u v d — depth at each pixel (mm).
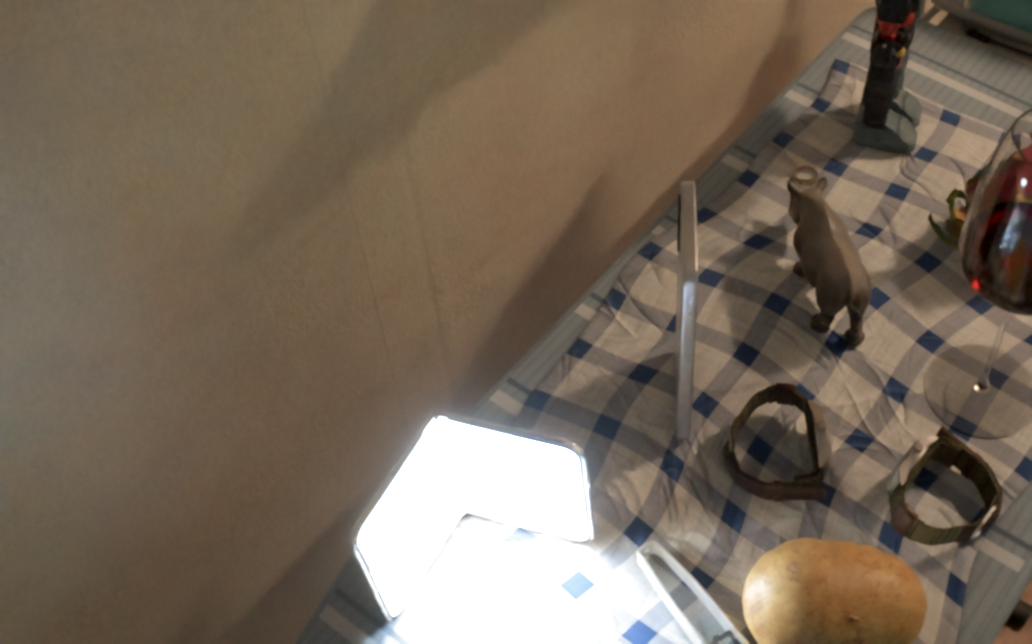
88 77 584
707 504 818
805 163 1007
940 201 980
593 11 912
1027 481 822
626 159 1062
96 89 591
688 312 743
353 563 796
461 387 1022
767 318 912
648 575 777
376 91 762
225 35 642
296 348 821
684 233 738
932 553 792
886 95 971
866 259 944
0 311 606
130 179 636
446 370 990
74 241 625
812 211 900
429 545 778
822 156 1012
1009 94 1056
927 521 807
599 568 791
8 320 613
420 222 865
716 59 1106
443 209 880
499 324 1023
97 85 591
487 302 991
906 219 968
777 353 892
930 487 822
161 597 827
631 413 863
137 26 593
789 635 703
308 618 1001
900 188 989
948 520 805
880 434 849
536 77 895
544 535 806
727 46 1111
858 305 868
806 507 815
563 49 905
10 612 712
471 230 923
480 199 913
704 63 1091
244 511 860
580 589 782
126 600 798
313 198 763
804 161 1009
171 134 645
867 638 705
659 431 854
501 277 990
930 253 947
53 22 553
